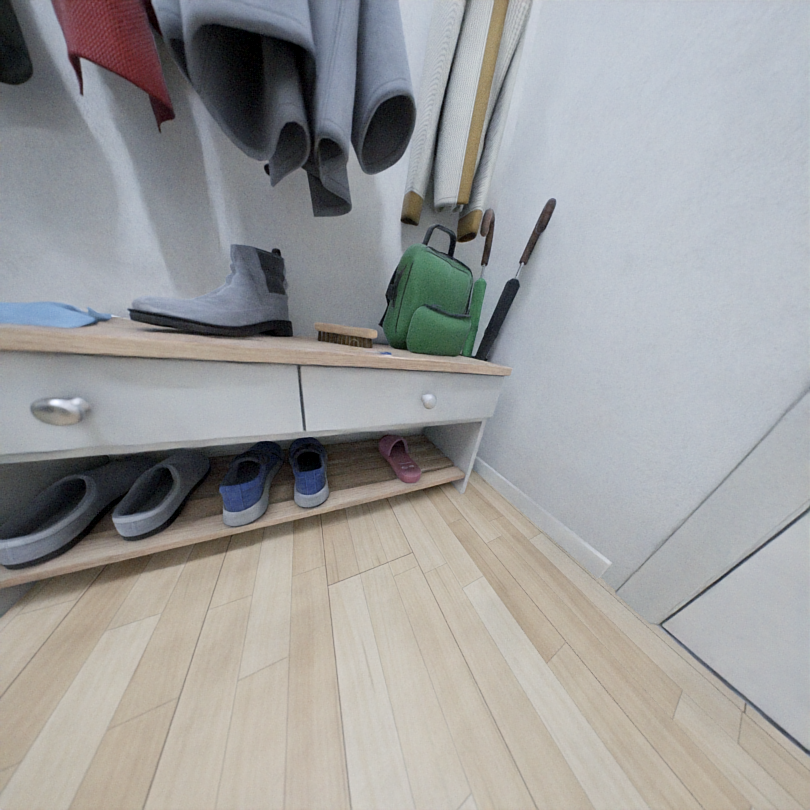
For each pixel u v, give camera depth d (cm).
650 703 31.0
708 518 34.2
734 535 31.9
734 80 29.2
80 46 23.1
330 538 50.7
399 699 28.8
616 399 45.3
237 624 33.7
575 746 26.7
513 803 22.6
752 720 30.3
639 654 36.6
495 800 22.6
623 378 44.0
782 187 26.9
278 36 19.5
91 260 38.0
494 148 48.8
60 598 32.9
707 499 34.2
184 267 43.8
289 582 40.6
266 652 31.2
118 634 30.4
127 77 25.1
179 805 20.0
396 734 26.0
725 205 31.0
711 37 30.5
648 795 23.8
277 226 47.7
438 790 22.8
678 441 37.5
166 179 38.1
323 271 55.3
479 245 71.4
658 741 27.7
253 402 31.1
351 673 30.5
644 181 38.5
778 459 28.3
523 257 58.0
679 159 34.5
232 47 23.7
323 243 52.8
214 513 43.5
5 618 29.8
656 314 38.8
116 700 25.1
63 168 33.0
